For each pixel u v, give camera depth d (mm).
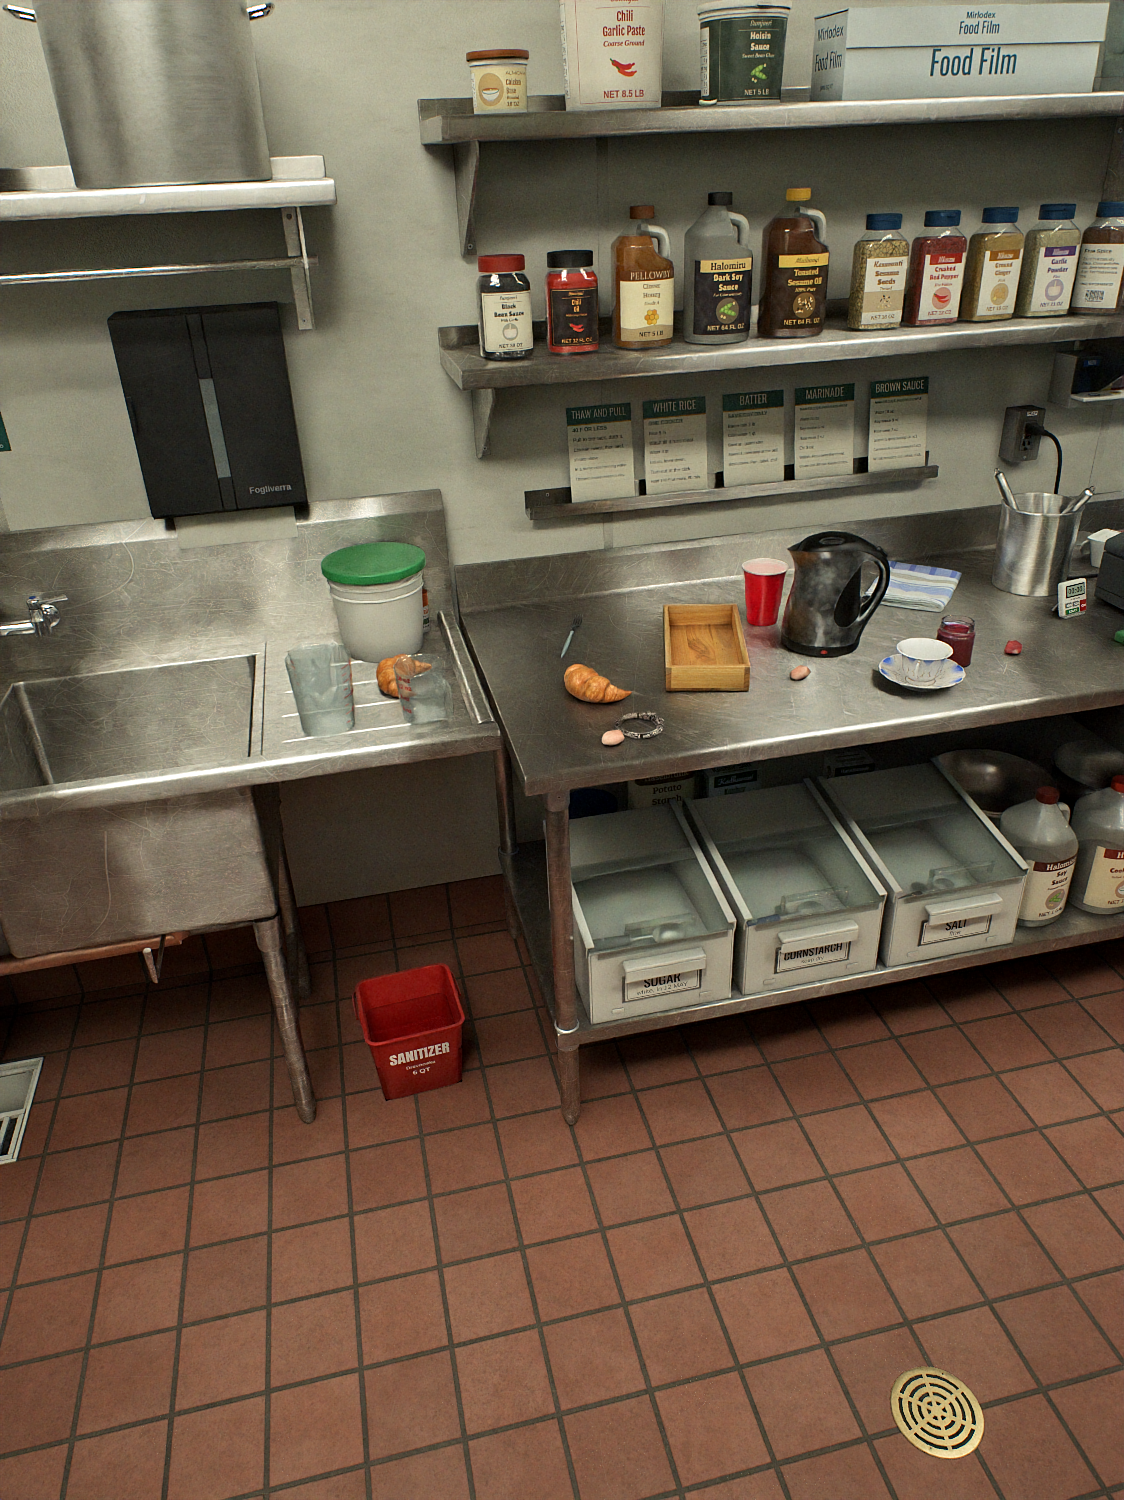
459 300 2053
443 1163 2121
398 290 2020
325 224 1941
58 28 1496
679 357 1899
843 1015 2439
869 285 1986
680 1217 1993
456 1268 1919
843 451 2355
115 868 1812
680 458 2280
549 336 1924
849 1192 2026
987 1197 2005
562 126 1685
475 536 2282
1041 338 2038
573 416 2202
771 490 2332
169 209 1576
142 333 1854
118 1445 1673
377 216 1954
